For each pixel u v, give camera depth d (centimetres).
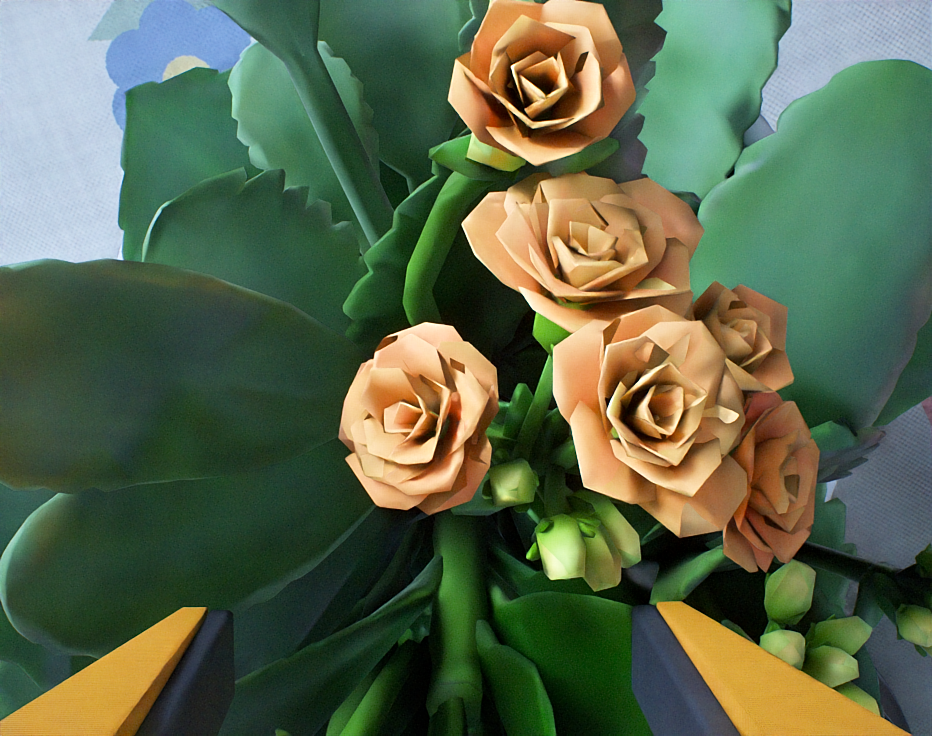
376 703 13.8
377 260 14.1
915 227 14.1
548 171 10.3
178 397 10.9
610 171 15.6
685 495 9.1
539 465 11.7
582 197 10.2
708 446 9.3
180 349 10.6
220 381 11.2
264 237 13.8
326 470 13.7
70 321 9.6
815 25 31.9
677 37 19.0
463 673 15.8
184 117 20.0
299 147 16.6
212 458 11.4
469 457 10.2
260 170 20.1
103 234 34.7
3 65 33.1
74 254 35.1
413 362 10.5
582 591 17.4
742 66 18.6
